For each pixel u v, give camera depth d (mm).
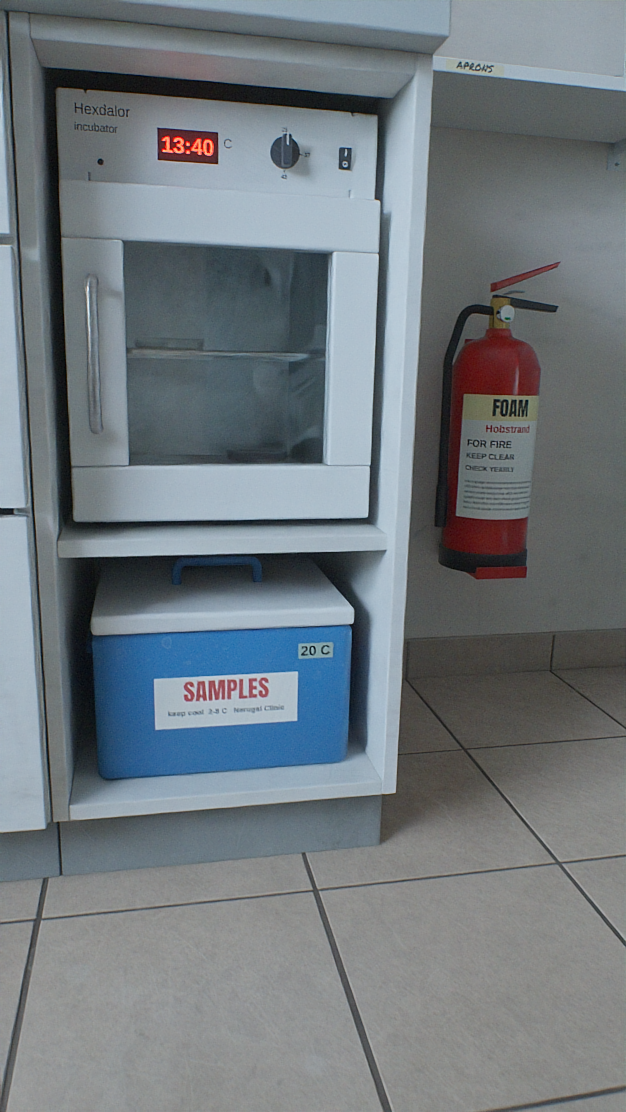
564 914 865
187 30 693
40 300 720
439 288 1371
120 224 765
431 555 1483
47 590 782
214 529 865
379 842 984
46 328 749
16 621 763
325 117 806
